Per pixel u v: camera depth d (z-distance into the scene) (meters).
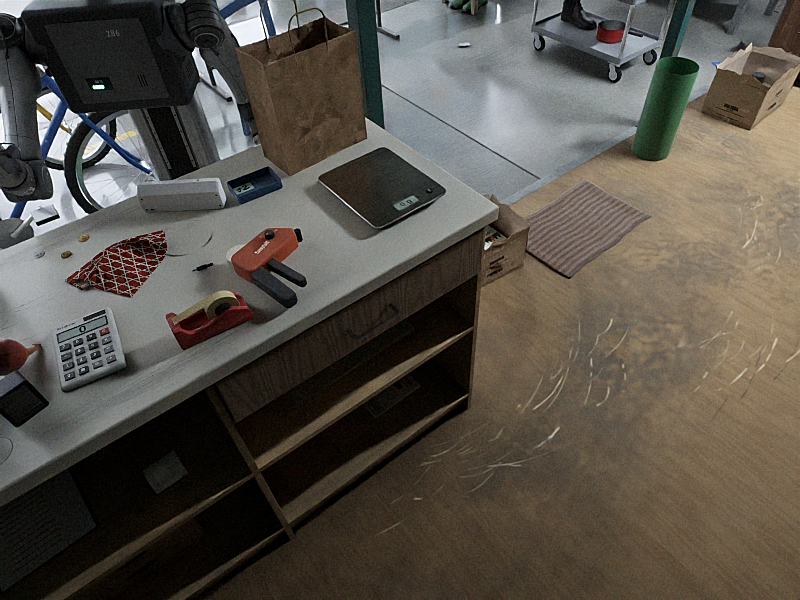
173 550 1.563
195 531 1.576
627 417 1.950
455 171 2.995
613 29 3.704
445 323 1.659
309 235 1.283
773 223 2.597
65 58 1.533
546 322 2.257
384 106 3.504
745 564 1.612
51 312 1.155
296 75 1.298
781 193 2.741
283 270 1.159
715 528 1.684
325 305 1.135
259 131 1.452
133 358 1.063
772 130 3.120
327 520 1.755
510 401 2.016
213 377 1.050
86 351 1.057
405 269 1.232
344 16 4.524
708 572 1.602
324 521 1.753
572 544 1.672
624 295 2.337
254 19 4.570
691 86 2.681
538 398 2.019
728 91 3.103
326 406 1.483
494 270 2.376
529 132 3.222
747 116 3.095
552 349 2.165
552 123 3.277
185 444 1.426
